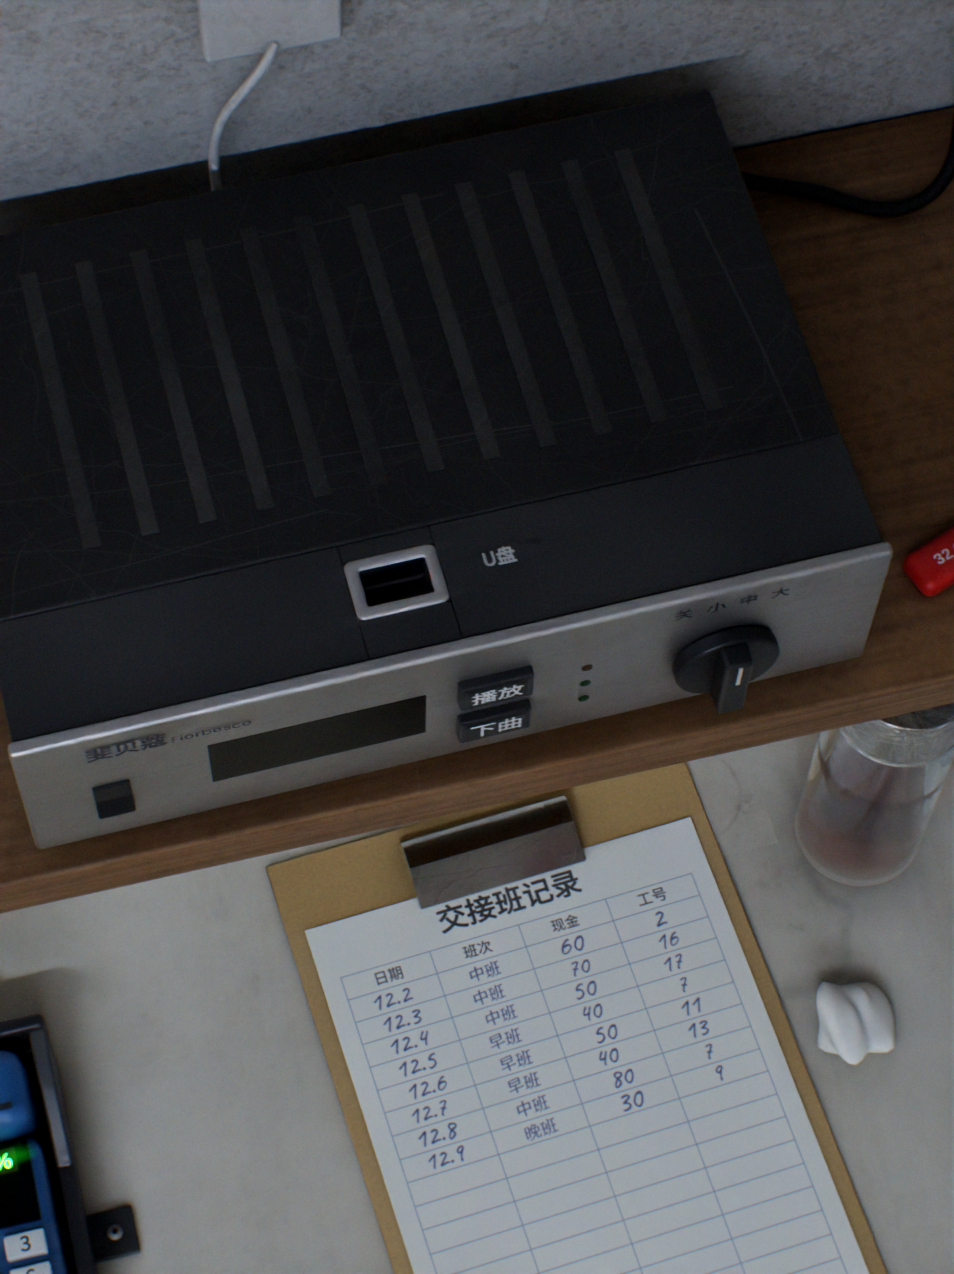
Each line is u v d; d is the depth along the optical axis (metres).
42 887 1.017
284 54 1.043
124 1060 1.444
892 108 1.167
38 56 1.011
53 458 0.990
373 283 1.025
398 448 0.994
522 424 1.000
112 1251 1.396
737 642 0.990
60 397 1.001
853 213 1.147
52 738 0.939
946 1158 1.429
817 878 1.496
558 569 0.974
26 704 0.947
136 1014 1.456
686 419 1.002
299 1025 1.454
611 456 0.994
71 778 0.961
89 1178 1.416
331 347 1.012
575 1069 1.442
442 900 1.481
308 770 1.005
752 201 1.149
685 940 1.474
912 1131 1.435
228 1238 1.404
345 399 1.003
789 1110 1.434
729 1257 1.399
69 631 0.959
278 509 0.982
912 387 1.110
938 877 1.498
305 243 1.032
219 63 1.038
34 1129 1.390
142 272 1.025
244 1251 1.401
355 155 1.106
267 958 1.471
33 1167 1.370
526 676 0.976
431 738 1.009
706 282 1.028
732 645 0.990
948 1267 1.403
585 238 1.036
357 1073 1.439
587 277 1.028
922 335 1.121
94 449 0.992
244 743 0.972
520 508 0.984
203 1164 1.420
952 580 1.064
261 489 0.985
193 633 0.960
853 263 1.136
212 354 1.010
